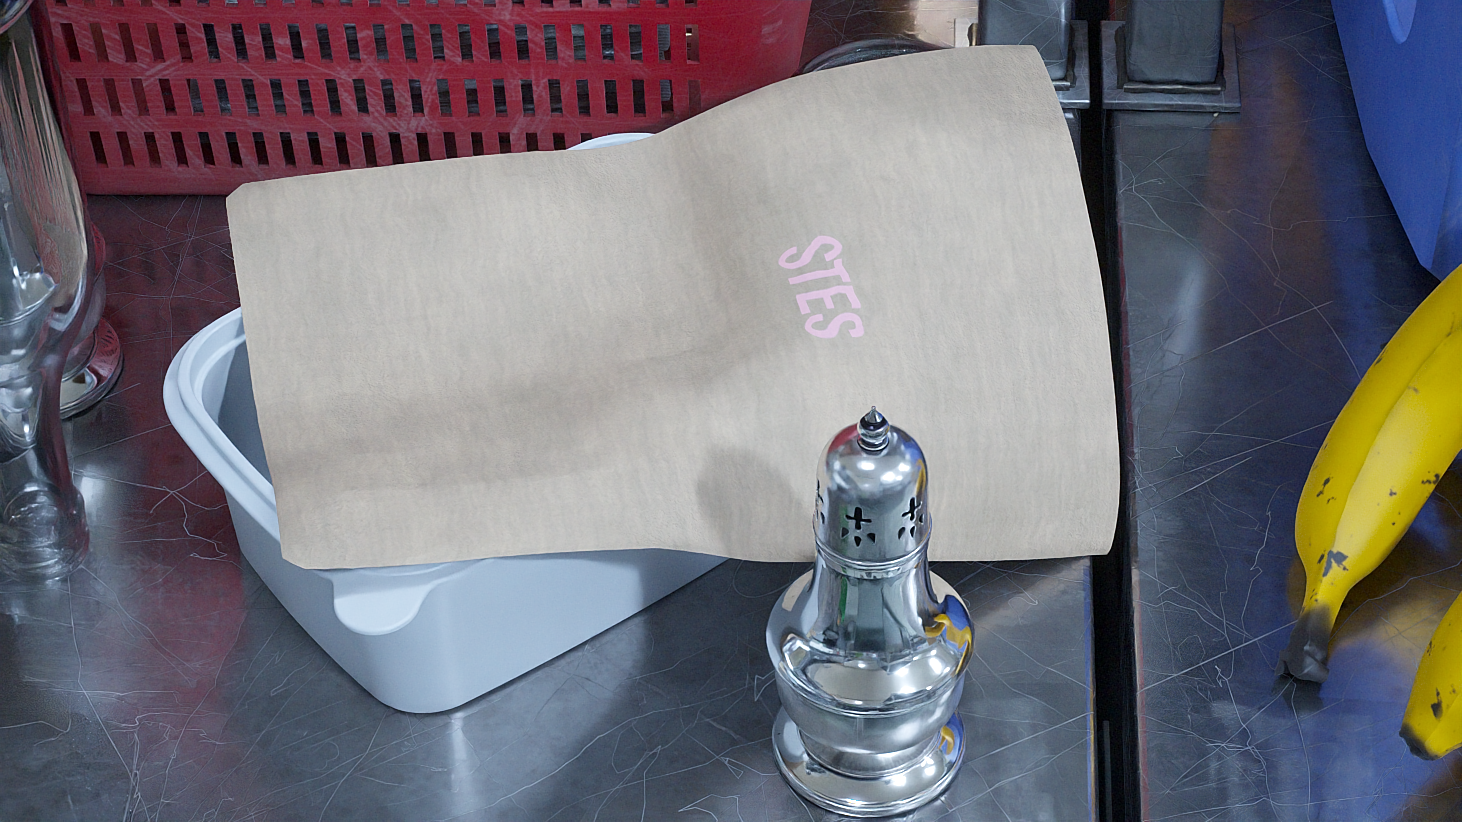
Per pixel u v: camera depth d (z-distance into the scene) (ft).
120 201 3.398
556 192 3.041
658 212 3.051
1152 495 3.045
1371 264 3.283
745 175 3.021
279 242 2.967
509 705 2.866
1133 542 3.001
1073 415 2.972
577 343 2.939
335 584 2.692
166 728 2.854
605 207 3.050
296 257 2.962
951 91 3.052
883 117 3.025
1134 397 3.145
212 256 3.329
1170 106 3.469
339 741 2.839
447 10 3.161
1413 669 2.876
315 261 2.963
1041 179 3.030
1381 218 3.336
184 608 2.961
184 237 3.352
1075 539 2.970
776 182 3.002
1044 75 3.095
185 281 3.300
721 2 3.144
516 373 2.915
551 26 3.368
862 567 2.598
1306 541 2.922
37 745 2.842
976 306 2.958
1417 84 3.114
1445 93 2.988
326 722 2.855
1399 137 3.208
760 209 2.993
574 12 3.158
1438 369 2.893
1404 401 2.906
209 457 2.807
